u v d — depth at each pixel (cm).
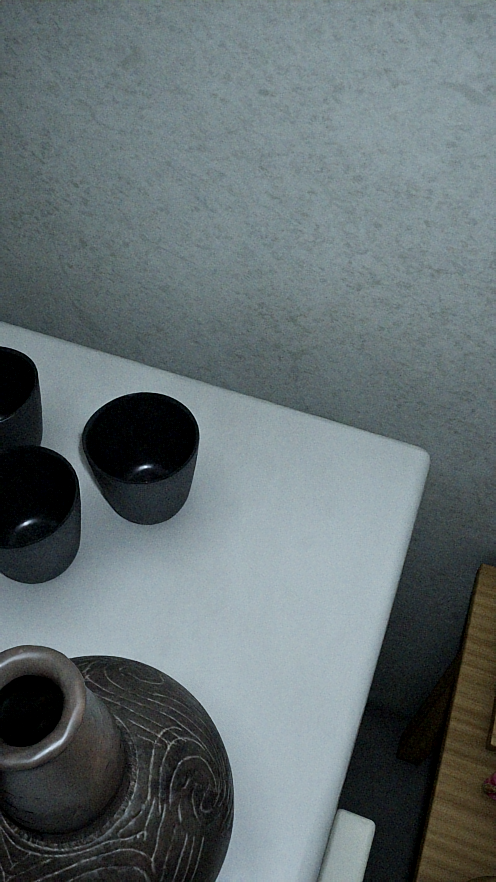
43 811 29.8
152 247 69.0
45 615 55.6
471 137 50.5
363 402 74.9
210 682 52.9
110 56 55.5
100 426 57.6
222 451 65.5
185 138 58.7
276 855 46.2
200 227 65.2
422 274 60.6
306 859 46.2
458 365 66.7
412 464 65.3
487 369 65.8
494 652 79.9
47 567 53.9
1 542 57.8
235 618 56.0
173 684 42.6
